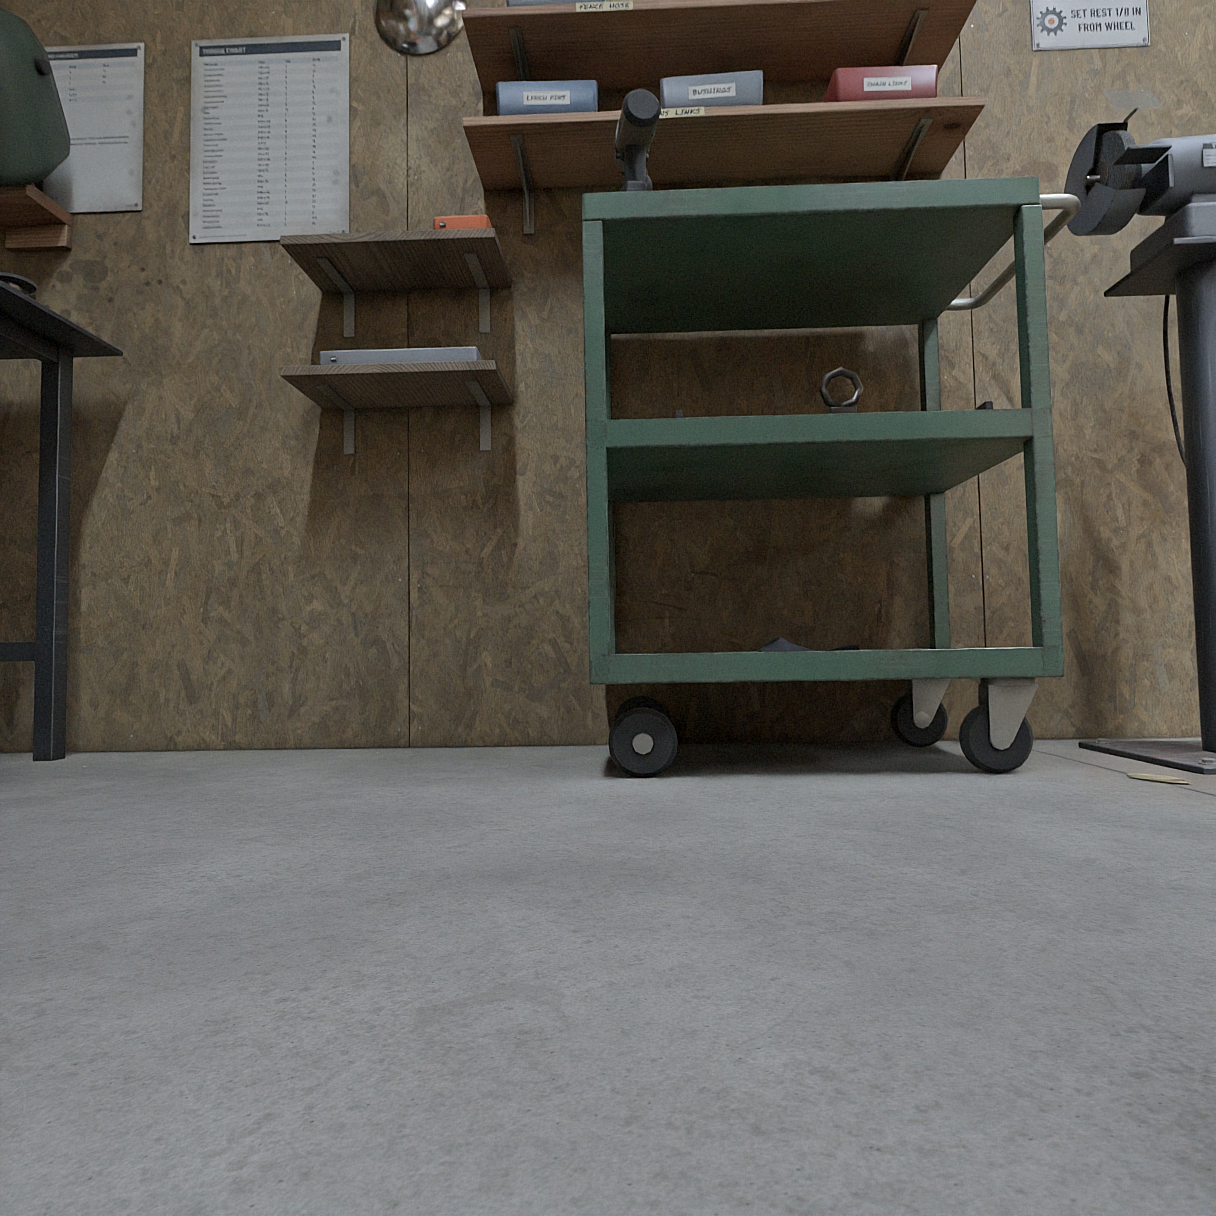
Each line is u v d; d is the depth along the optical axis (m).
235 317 1.780
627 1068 0.385
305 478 1.754
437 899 0.655
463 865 0.759
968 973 0.489
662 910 0.617
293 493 1.754
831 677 1.206
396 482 1.747
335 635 1.733
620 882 0.694
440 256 1.619
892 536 1.702
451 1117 0.347
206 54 1.811
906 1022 0.427
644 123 1.306
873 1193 0.294
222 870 0.756
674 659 1.216
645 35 1.621
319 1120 0.346
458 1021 0.437
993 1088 0.362
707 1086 0.368
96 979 0.503
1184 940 0.537
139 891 0.692
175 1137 0.336
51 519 1.625
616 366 1.743
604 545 1.230
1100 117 1.734
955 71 1.751
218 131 1.800
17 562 1.768
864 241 1.338
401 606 1.731
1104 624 1.676
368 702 1.723
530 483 1.736
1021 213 1.236
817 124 1.568
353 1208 0.291
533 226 1.762
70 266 1.800
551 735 1.705
